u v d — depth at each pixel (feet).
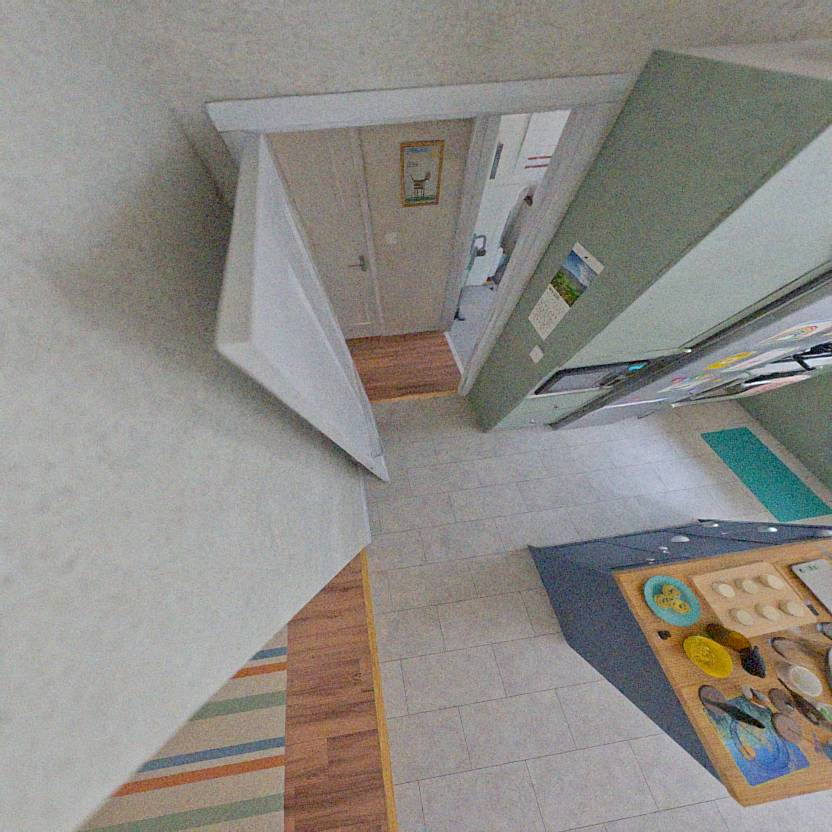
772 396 7.145
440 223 6.178
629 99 2.236
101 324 1.138
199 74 1.833
